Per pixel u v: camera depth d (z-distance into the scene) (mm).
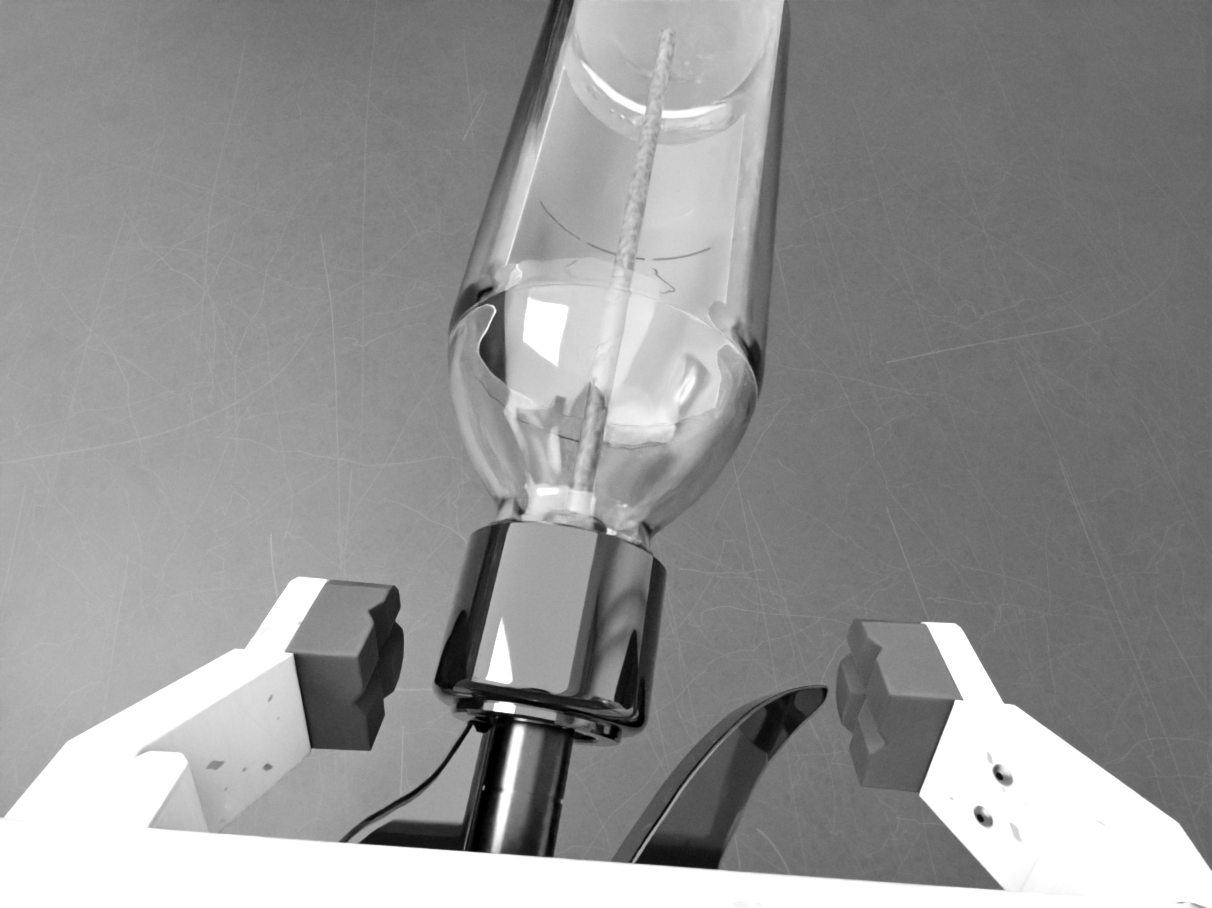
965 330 416
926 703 96
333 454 373
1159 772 317
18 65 491
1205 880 74
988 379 402
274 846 64
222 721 89
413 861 64
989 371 405
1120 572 356
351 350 400
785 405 392
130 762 79
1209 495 375
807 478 374
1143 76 515
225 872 62
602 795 308
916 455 381
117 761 78
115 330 402
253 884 61
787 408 391
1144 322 422
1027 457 382
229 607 338
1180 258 443
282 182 452
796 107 492
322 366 396
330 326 407
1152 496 374
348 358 398
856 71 509
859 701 109
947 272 434
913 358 407
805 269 433
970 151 478
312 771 309
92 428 376
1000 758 90
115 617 335
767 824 305
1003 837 92
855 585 350
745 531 361
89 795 75
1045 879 80
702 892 63
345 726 102
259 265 424
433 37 514
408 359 399
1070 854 76
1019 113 495
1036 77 511
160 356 396
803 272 432
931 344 412
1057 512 369
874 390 398
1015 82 508
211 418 380
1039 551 360
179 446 373
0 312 406
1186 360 411
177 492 362
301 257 427
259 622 336
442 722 319
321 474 368
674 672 331
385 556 351
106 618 335
